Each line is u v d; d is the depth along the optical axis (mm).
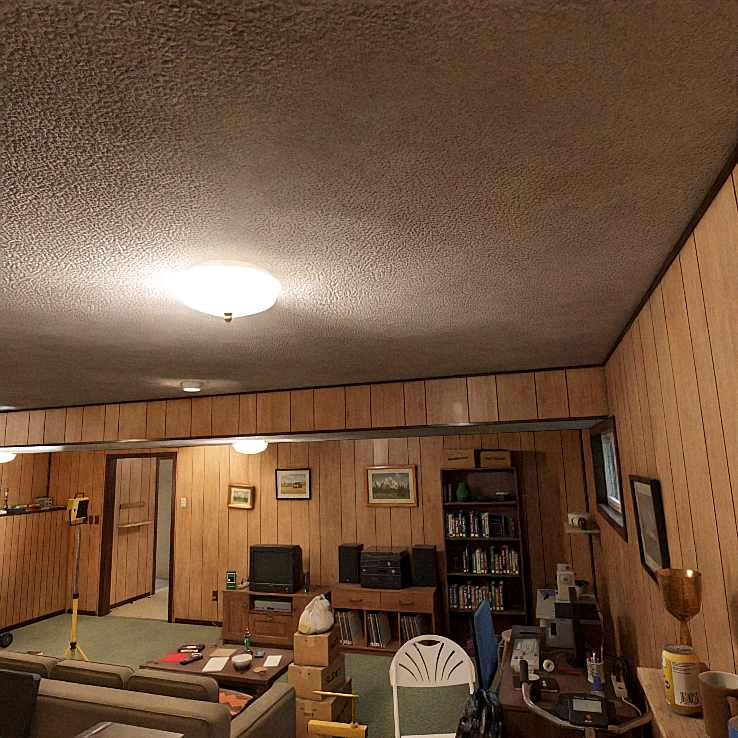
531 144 865
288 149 859
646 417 1916
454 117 790
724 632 1201
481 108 771
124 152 851
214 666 3833
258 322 1908
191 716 2407
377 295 1639
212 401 3808
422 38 638
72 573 6984
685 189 1027
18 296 1536
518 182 985
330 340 2227
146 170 905
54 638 5880
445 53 663
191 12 589
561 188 1012
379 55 663
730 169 925
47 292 1510
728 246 985
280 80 702
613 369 2656
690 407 1335
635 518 2194
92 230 1126
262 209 1060
